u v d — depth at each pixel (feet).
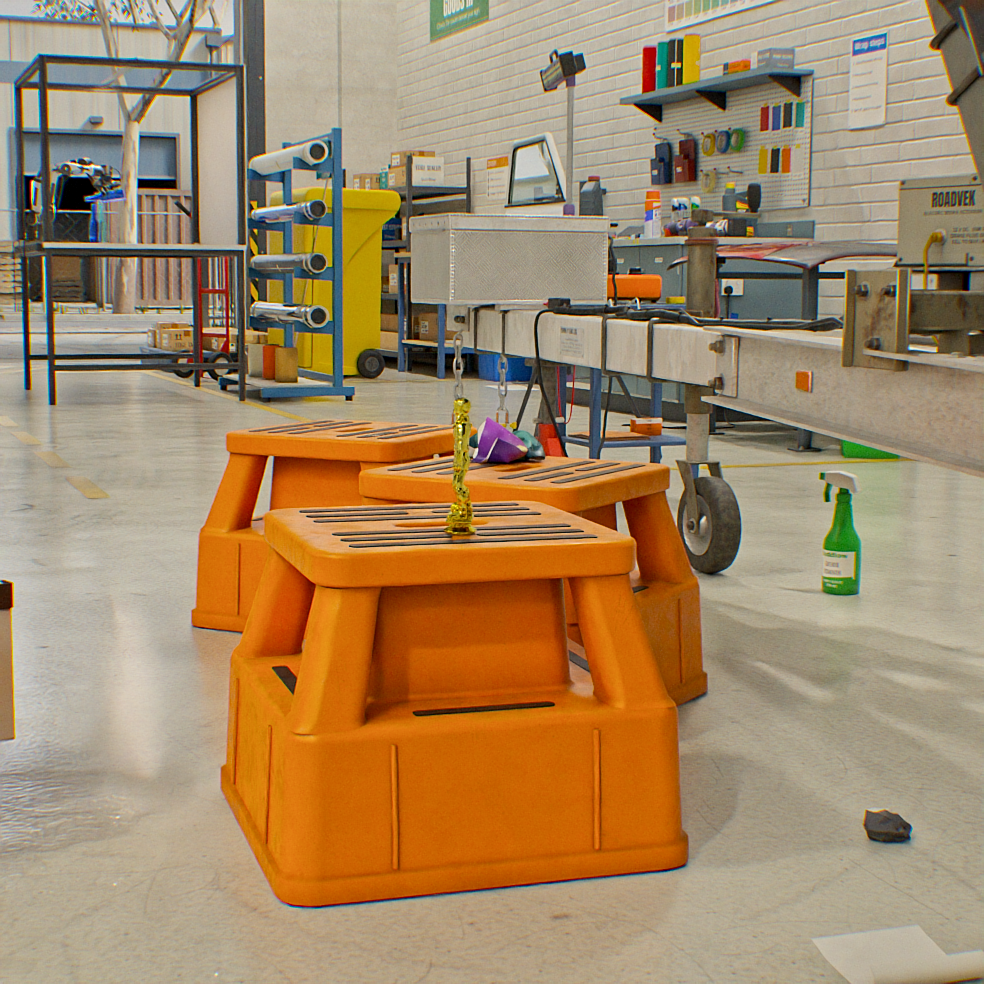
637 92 32.891
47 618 11.165
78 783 7.529
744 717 8.749
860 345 8.993
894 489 18.451
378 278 38.286
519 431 9.347
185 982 5.410
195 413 28.167
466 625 6.508
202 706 8.898
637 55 32.828
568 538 6.482
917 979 5.357
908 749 8.170
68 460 20.806
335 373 31.148
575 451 22.324
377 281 38.284
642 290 16.990
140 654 10.116
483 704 6.415
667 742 6.438
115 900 6.118
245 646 7.233
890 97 25.120
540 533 6.607
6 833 6.846
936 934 5.851
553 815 6.313
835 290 26.697
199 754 8.001
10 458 20.989
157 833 6.859
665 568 9.063
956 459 8.158
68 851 6.637
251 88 44.568
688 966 5.563
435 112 43.752
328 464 10.776
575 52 35.512
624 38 33.328
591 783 6.349
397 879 6.126
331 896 6.058
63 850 6.648
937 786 7.572
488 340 15.810
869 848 6.736
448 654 6.492
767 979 5.464
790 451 22.517
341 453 10.450
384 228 44.394
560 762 6.305
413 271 15.890
